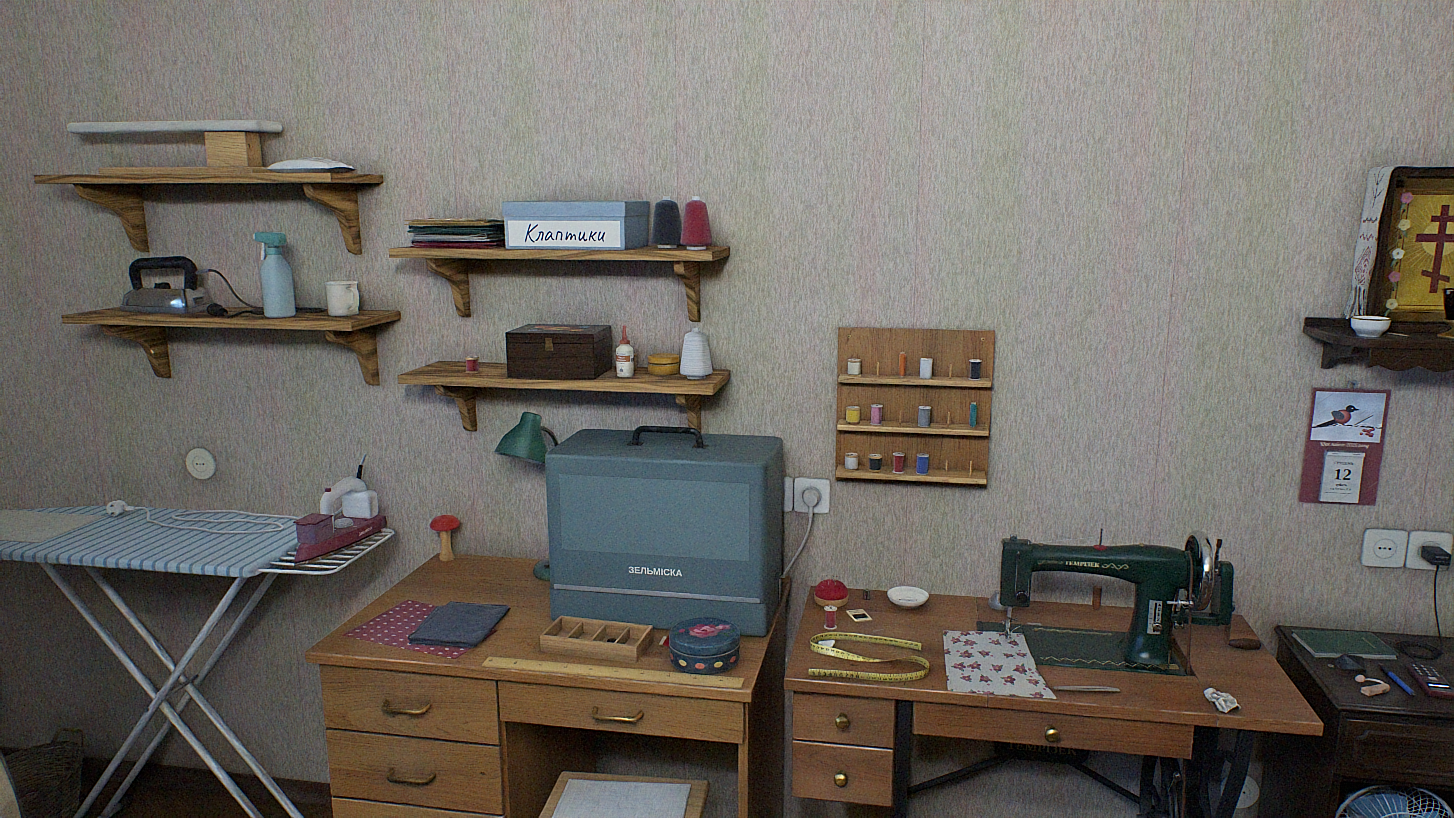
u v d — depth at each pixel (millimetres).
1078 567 1940
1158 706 1771
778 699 2317
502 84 2287
